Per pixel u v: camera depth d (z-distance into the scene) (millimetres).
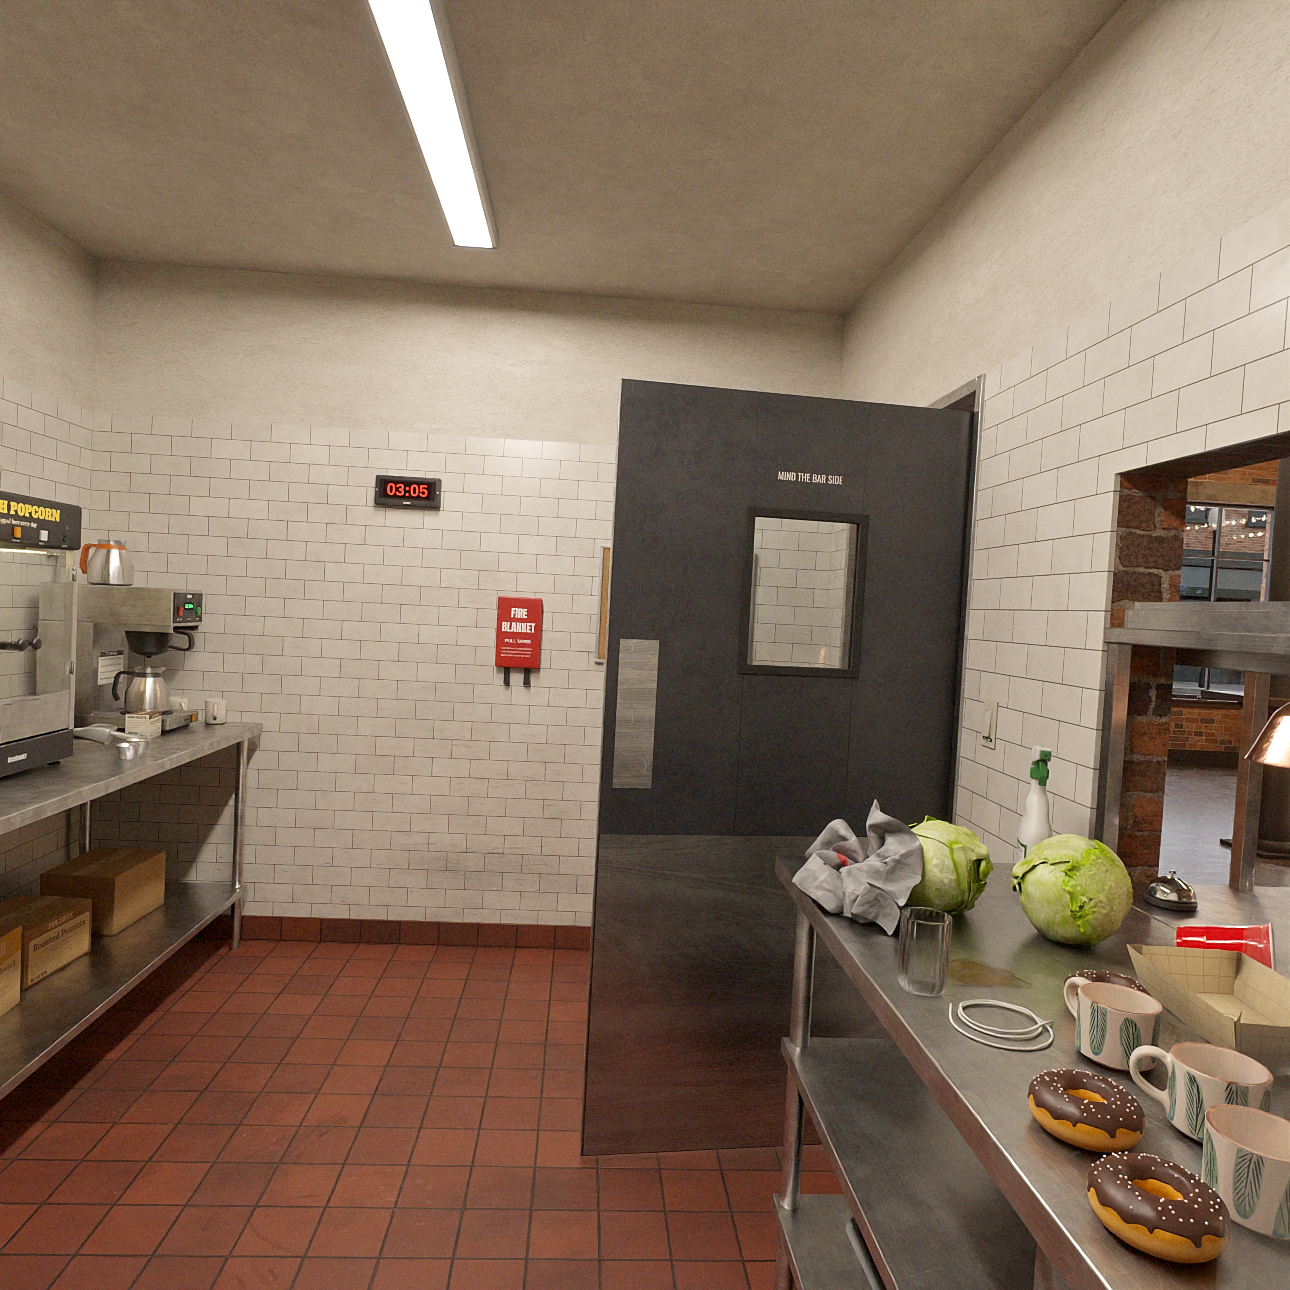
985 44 1931
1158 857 1771
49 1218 2000
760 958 2348
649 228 2956
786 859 1792
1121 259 1747
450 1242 1992
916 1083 1663
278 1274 1872
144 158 2654
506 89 2197
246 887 3565
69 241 3318
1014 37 1903
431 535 3630
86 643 3157
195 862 3629
